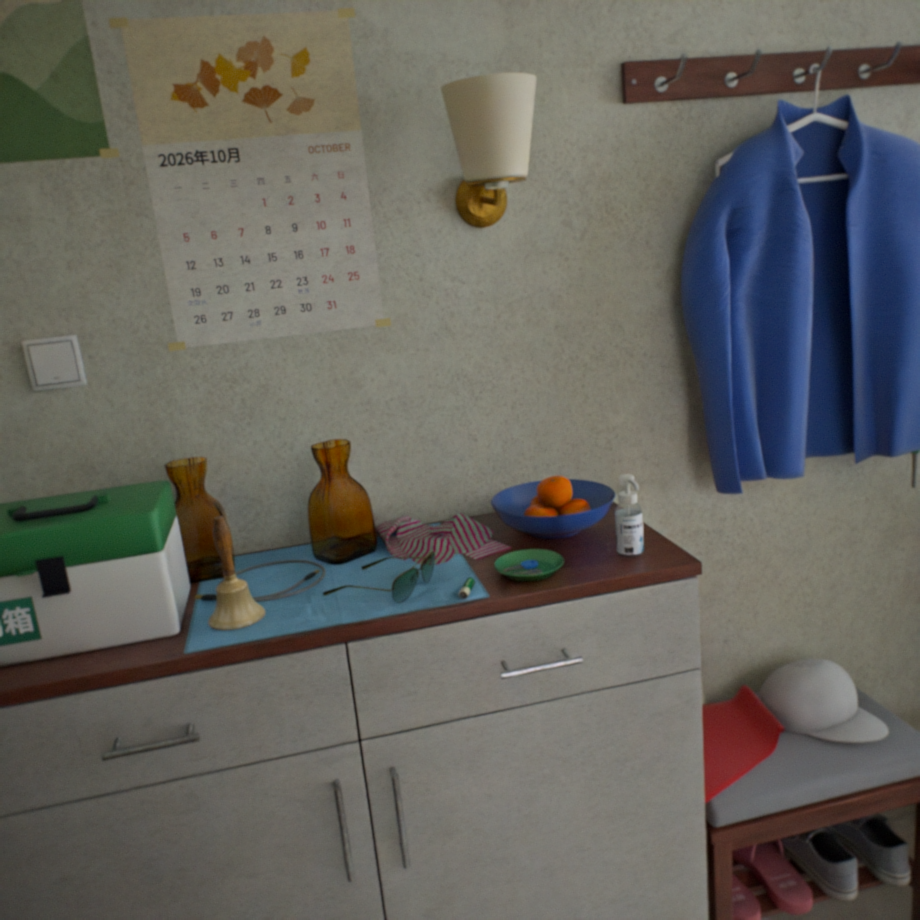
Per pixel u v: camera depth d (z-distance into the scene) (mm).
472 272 1537
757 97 1584
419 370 1555
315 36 1391
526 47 1471
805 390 1611
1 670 1158
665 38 1521
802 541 1827
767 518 1794
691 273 1547
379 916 1303
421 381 1560
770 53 1556
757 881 1680
